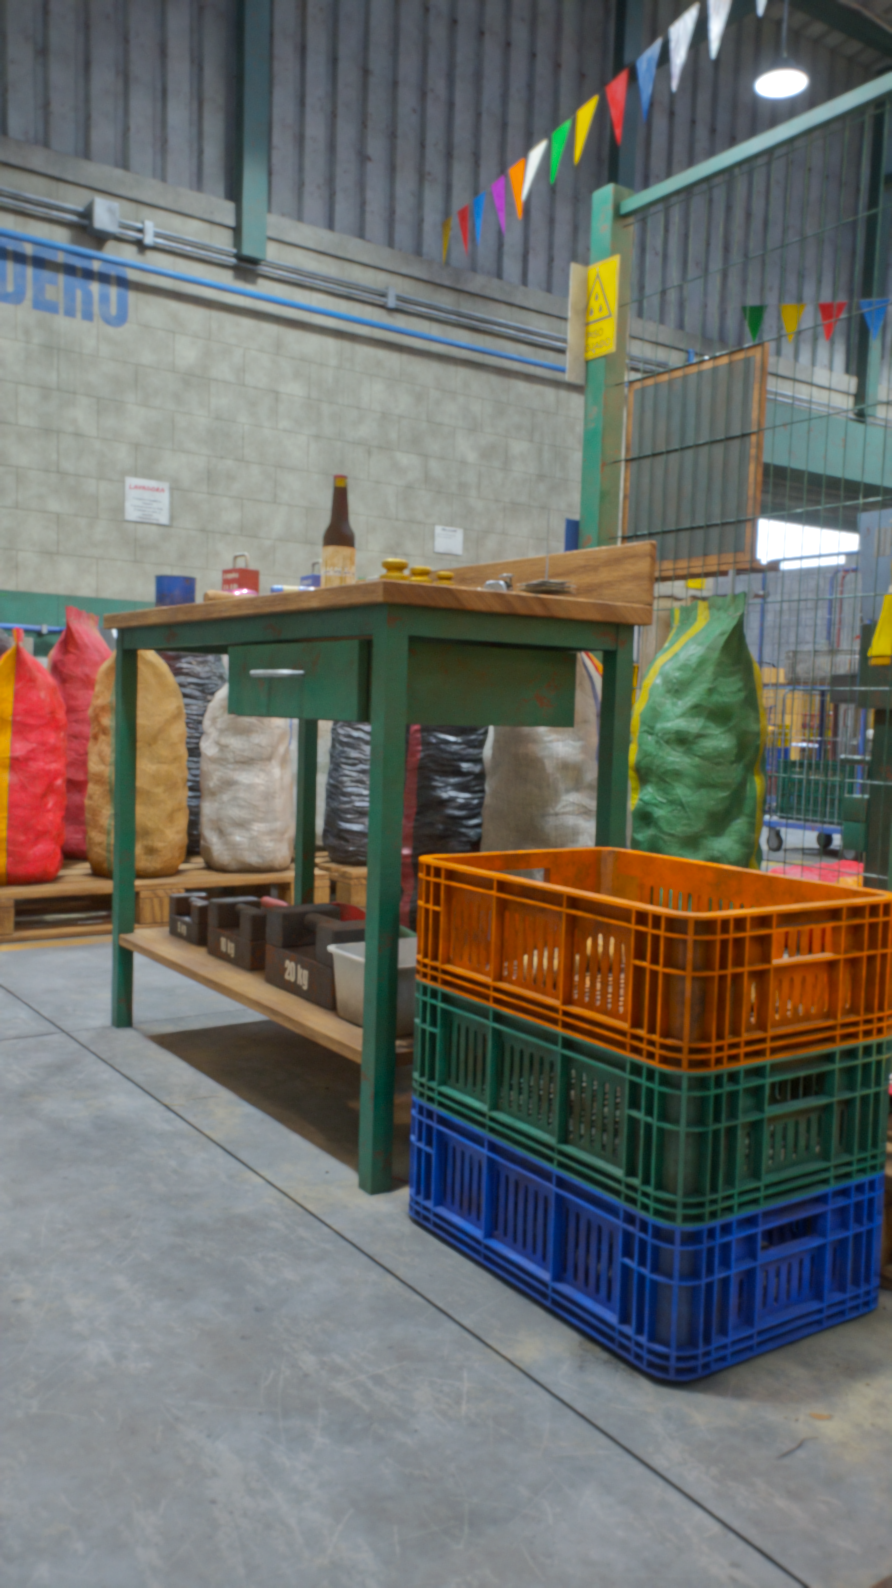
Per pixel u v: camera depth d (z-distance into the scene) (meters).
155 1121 2.025
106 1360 1.298
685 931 1.256
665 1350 1.276
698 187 8.628
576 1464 1.145
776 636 14.998
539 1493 1.102
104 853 3.700
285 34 6.816
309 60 6.907
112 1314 1.393
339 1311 1.413
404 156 7.292
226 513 6.724
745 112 8.822
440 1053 1.601
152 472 6.473
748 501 2.924
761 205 8.990
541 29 7.774
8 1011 2.700
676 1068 1.254
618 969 1.332
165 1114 2.060
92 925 3.622
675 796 2.547
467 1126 1.546
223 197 6.684
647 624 1.932
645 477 3.205
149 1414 1.203
